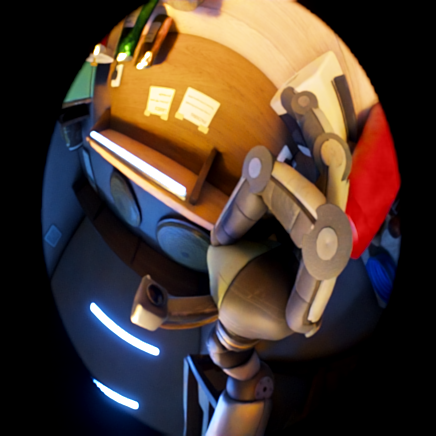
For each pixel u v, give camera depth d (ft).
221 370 0.601
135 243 2.048
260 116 0.625
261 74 0.333
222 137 0.802
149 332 1.492
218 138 0.810
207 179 1.079
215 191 1.073
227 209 0.167
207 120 0.696
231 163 0.959
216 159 0.941
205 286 2.924
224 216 0.175
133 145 0.602
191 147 0.859
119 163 0.397
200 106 0.601
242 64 0.299
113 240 1.384
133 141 0.628
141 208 1.480
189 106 0.589
